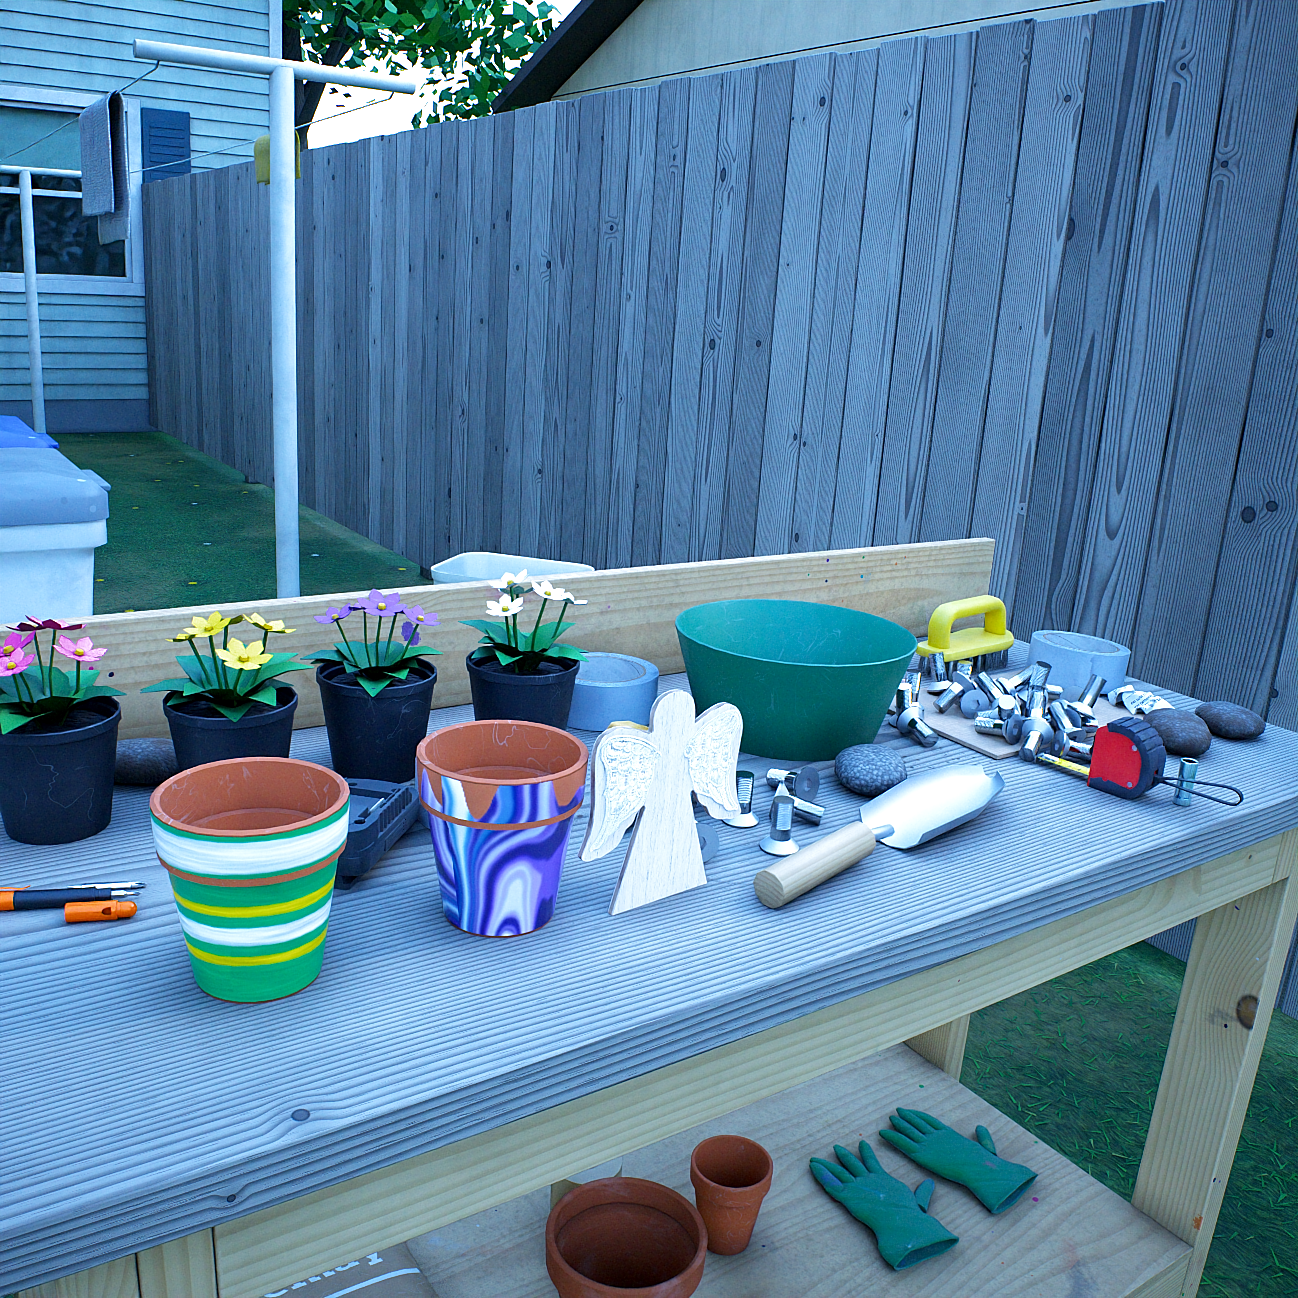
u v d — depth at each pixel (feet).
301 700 3.546
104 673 3.202
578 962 2.431
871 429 9.315
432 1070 2.062
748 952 2.510
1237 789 3.247
